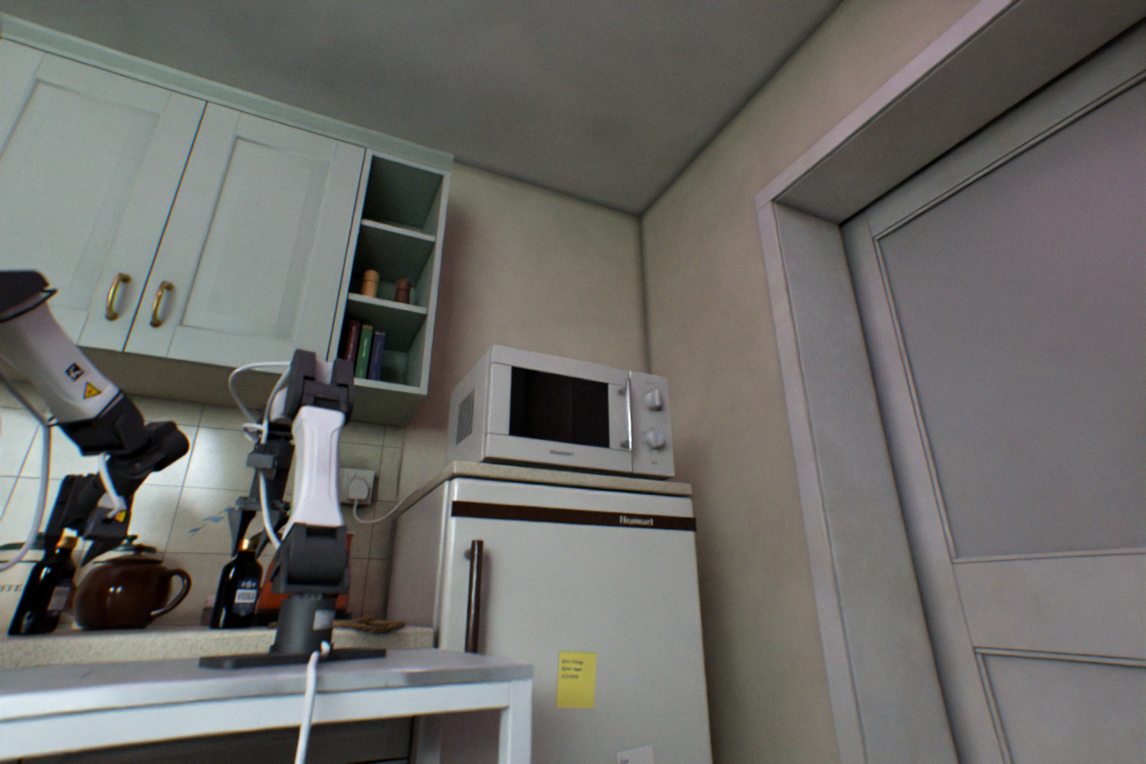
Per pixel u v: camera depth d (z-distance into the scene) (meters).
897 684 1.253
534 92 1.858
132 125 1.378
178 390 1.415
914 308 1.558
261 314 1.351
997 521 1.288
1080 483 1.166
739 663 1.514
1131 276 1.151
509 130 2.006
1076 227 1.248
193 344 1.265
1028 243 1.328
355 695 0.566
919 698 1.265
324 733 0.908
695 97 1.878
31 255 1.197
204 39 1.677
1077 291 1.226
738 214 1.844
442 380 1.818
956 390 1.419
